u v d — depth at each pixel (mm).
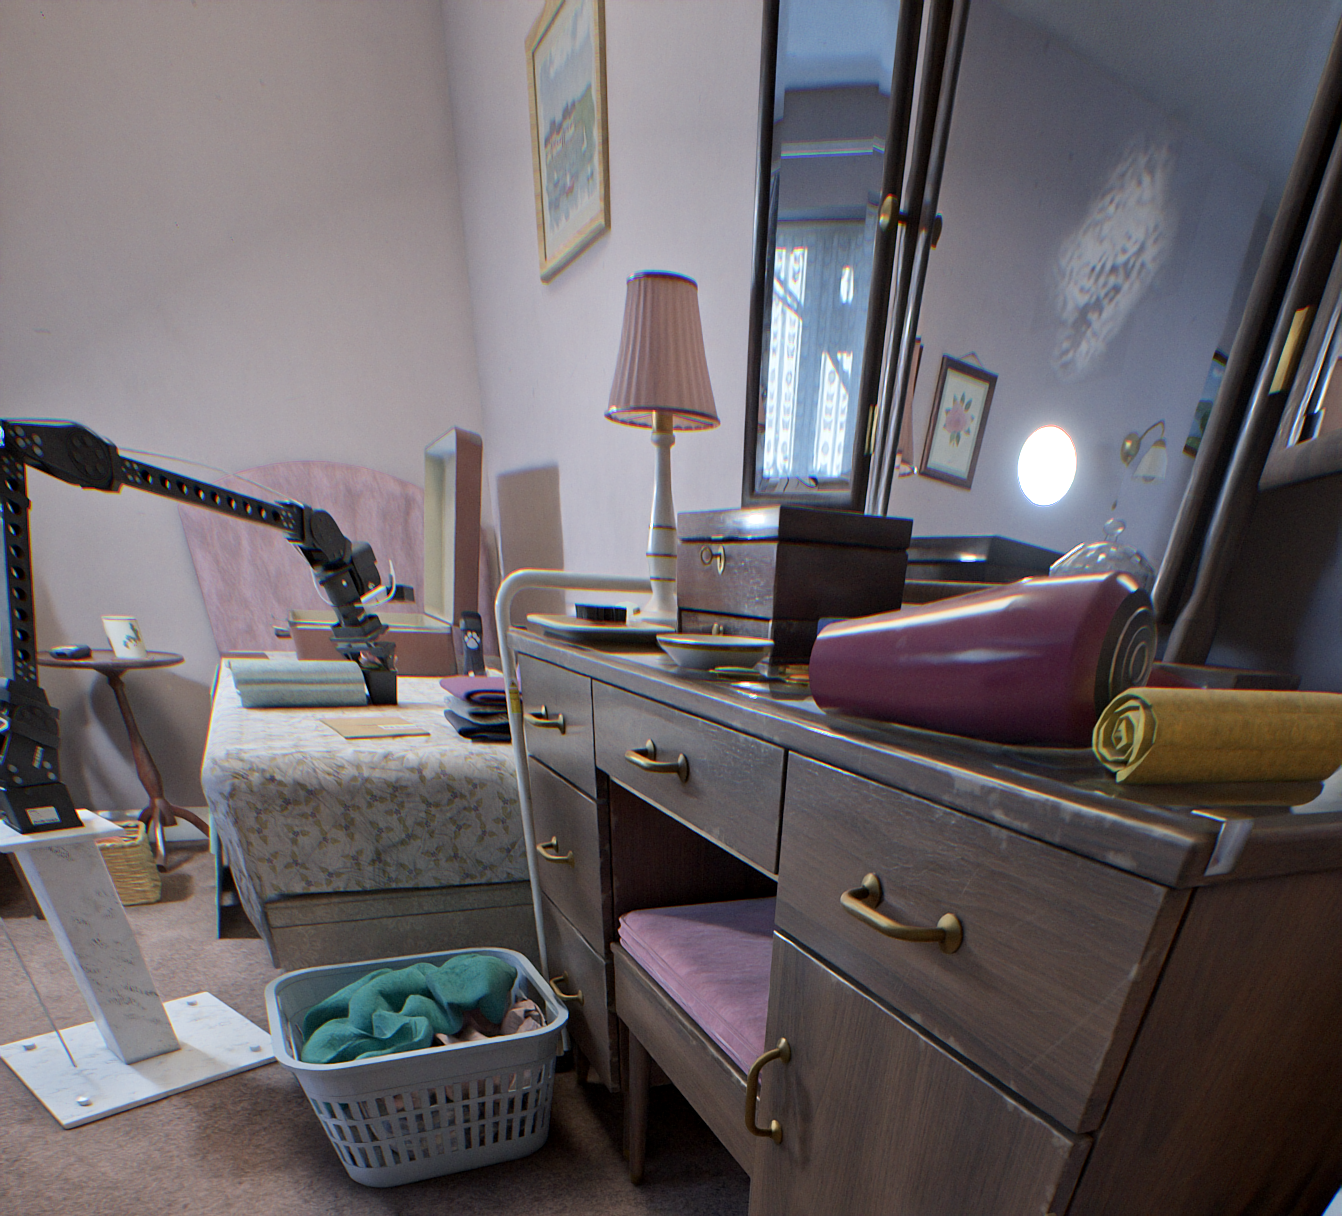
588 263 1648
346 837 1337
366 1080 1153
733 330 1265
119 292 2092
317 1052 1215
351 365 2338
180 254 2098
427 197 2217
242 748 1277
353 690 1660
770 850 644
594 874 1077
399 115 2116
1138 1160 466
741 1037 808
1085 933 391
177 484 1335
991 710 425
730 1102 866
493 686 1383
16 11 1809
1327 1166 585
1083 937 393
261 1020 1755
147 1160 1337
